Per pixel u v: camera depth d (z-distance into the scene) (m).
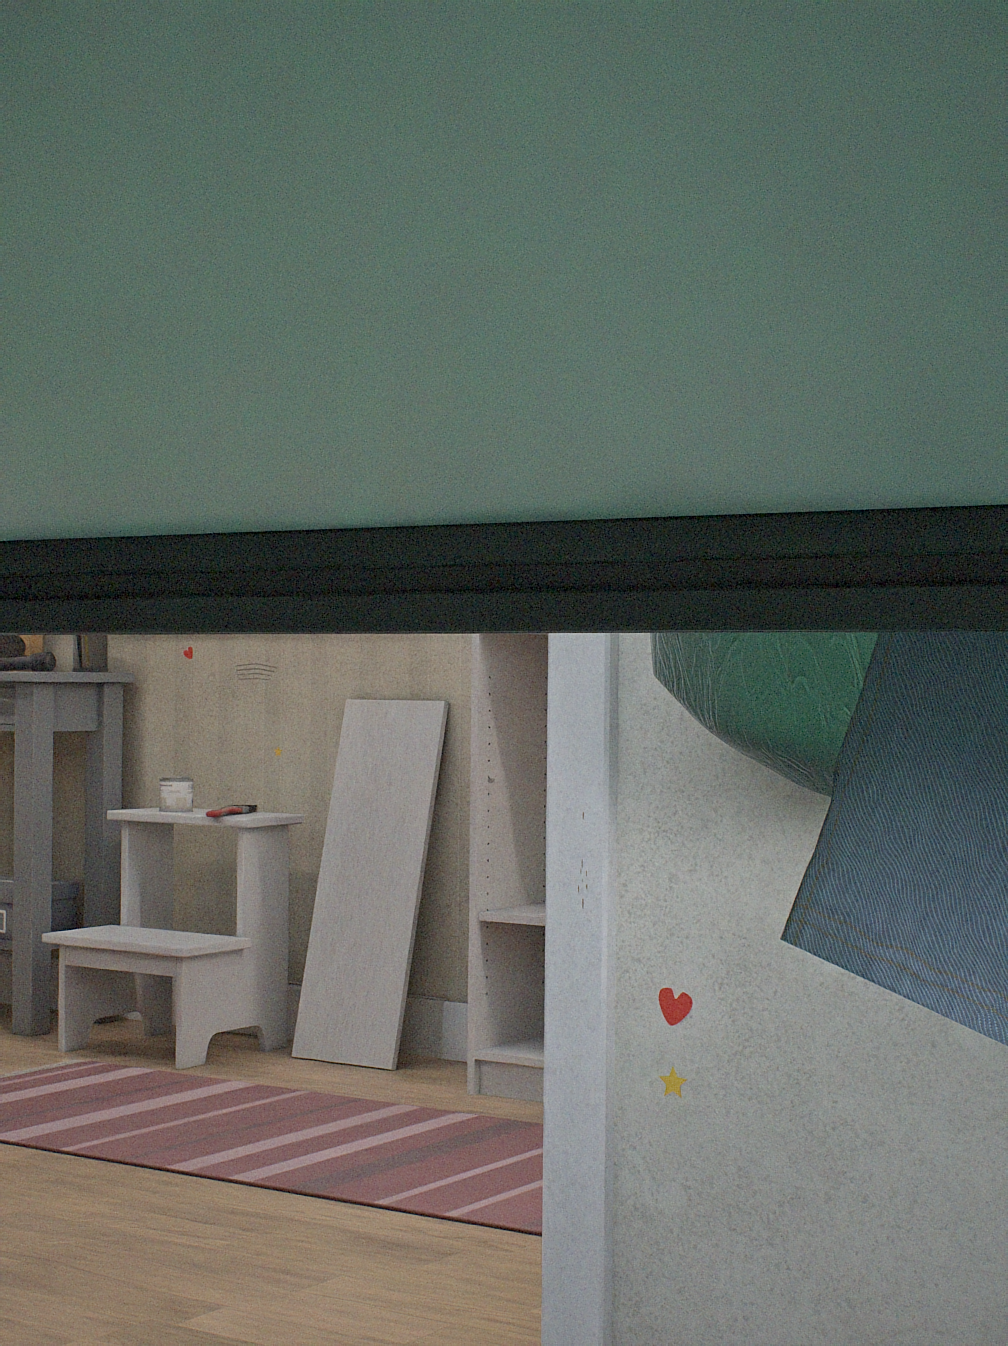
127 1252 3.051
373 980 4.549
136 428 0.529
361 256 0.310
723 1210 1.654
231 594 0.911
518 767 4.341
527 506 0.757
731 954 1.652
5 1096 4.135
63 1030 4.655
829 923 0.818
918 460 0.587
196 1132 3.827
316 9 0.195
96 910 5.046
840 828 0.816
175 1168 3.546
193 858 5.020
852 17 0.196
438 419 0.505
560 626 0.821
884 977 0.809
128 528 0.893
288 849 4.748
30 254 0.311
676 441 0.546
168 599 0.928
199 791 5.011
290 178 0.262
